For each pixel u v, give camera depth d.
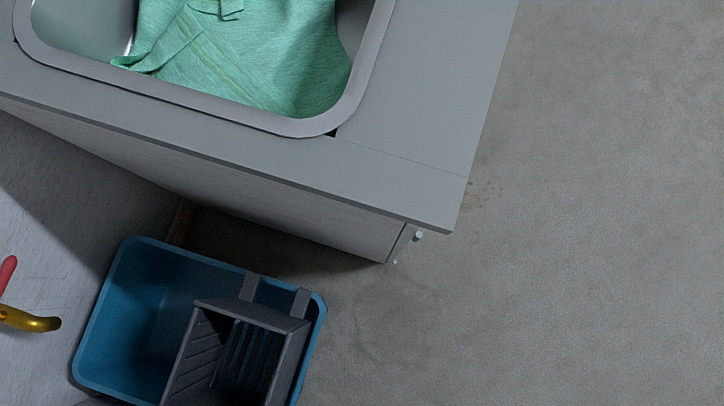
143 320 1.122
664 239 1.283
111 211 0.951
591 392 1.215
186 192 1.013
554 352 1.235
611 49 1.389
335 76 0.557
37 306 0.820
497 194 1.317
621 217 1.297
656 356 1.227
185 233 1.303
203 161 0.489
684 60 1.378
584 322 1.247
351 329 1.258
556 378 1.223
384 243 0.728
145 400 0.907
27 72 0.436
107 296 0.951
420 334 1.252
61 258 0.844
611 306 1.253
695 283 1.259
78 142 0.706
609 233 1.289
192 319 0.734
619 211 1.300
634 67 1.377
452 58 0.429
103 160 0.878
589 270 1.272
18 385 0.831
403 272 1.283
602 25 1.404
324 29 0.575
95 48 0.533
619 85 1.368
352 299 1.273
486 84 0.423
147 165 0.714
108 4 0.534
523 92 1.371
